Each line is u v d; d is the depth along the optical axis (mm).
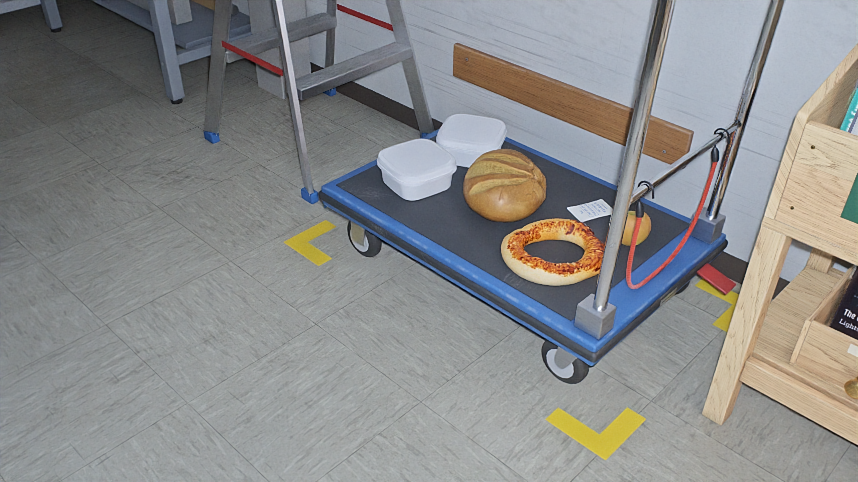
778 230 1188
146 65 2661
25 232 1887
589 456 1376
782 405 1476
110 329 1620
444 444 1392
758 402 1481
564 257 1547
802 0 1422
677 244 1589
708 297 1724
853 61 1138
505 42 1947
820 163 1100
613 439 1405
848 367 1266
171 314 1658
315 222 1935
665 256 1557
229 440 1394
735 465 1365
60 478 1327
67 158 2165
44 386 1492
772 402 1482
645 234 1546
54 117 2354
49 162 2147
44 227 1904
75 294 1707
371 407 1459
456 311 1677
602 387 1507
